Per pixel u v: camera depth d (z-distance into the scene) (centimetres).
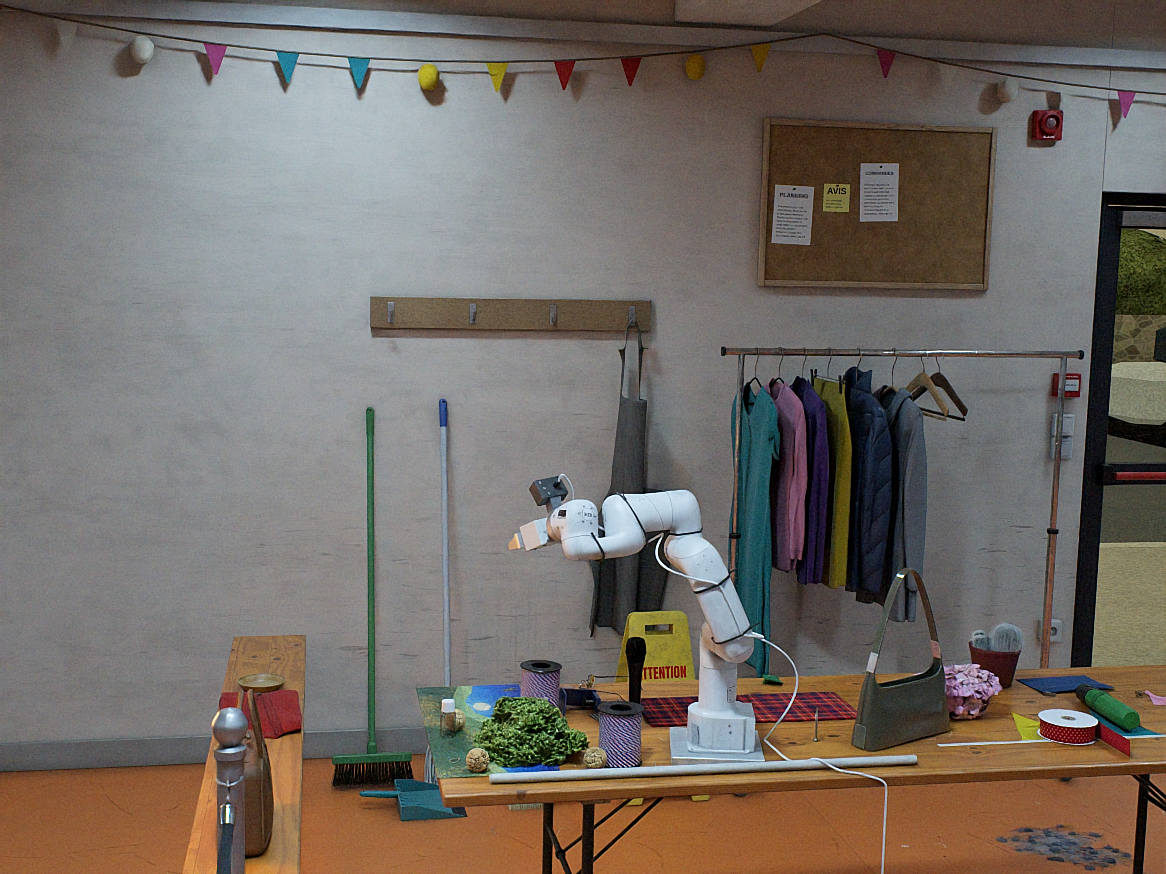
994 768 299.5
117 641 496.0
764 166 514.1
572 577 522.8
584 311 509.1
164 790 479.8
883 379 535.1
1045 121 529.7
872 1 516.0
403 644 514.5
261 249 488.2
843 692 350.4
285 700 413.0
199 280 485.8
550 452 515.4
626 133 505.9
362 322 497.5
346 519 505.1
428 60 485.2
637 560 514.4
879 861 435.0
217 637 502.1
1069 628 562.2
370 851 434.2
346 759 483.0
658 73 505.3
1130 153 541.6
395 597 511.8
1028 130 533.0
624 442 512.5
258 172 484.8
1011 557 553.8
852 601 544.1
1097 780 508.4
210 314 487.8
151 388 487.4
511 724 300.0
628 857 433.9
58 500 486.5
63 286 478.1
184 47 475.5
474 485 511.9
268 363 493.4
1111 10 533.0
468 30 488.6
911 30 520.0
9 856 425.4
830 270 524.4
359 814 462.7
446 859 429.6
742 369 489.1
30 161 471.3
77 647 493.8
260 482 498.0
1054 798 490.1
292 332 493.6
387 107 489.8
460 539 513.5
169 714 502.5
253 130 482.8
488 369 507.6
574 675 527.7
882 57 514.2
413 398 504.0
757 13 482.7
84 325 480.9
